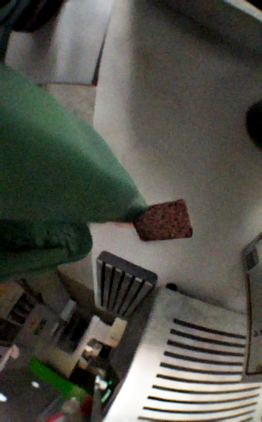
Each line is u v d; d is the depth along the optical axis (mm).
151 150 175
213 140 135
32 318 2795
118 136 178
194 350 205
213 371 170
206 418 94
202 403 122
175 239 250
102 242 338
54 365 3836
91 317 6482
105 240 329
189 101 118
